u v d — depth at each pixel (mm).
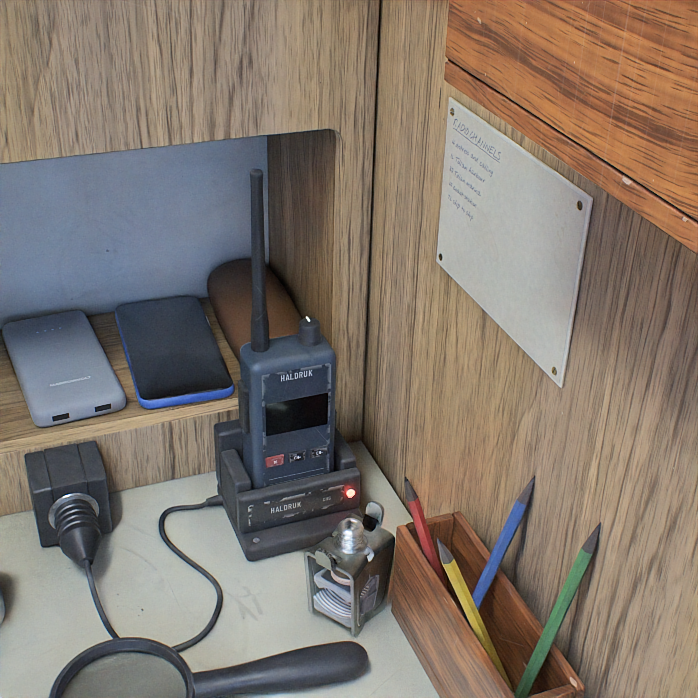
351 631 669
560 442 553
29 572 715
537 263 539
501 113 383
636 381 479
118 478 783
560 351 533
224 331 849
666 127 297
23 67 612
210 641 668
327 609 678
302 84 680
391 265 734
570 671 559
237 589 707
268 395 694
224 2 635
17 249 850
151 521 763
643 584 502
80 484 716
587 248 498
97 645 641
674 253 437
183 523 762
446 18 593
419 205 672
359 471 746
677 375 449
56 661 651
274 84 673
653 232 448
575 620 571
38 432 758
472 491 670
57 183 835
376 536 666
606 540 527
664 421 464
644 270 459
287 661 633
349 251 757
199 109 663
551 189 515
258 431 708
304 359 693
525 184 537
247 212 908
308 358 694
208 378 808
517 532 619
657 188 305
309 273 832
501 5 370
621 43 309
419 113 649
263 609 692
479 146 577
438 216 648
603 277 489
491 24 379
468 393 651
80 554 685
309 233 815
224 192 891
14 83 614
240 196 898
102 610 667
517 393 590
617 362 490
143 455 781
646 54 299
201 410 787
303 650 641
